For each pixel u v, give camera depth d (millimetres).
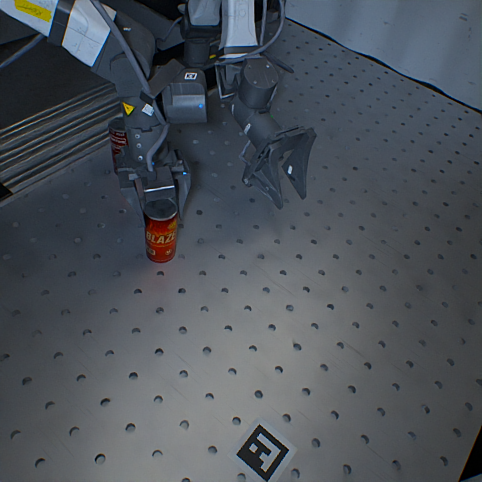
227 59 774
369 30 1317
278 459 596
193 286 751
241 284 767
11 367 626
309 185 952
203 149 981
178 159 711
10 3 498
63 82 2531
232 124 1053
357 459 610
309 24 1429
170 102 599
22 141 920
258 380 662
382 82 1274
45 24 517
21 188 820
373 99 1209
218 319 718
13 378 617
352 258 838
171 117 615
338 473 595
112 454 573
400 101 1221
